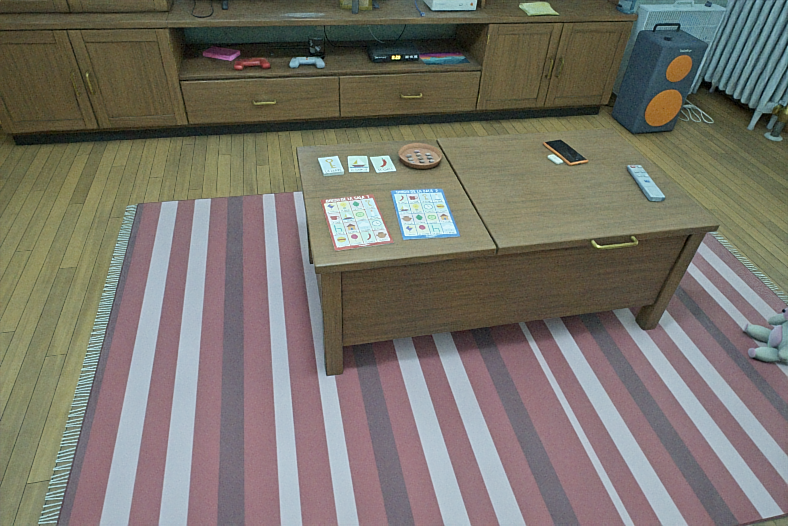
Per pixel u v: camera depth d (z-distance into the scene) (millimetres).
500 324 1602
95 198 2199
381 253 1318
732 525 1295
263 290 1830
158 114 2481
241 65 2472
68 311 1719
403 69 2612
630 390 1587
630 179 1654
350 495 1302
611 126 2970
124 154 2475
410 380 1573
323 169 1586
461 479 1348
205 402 1481
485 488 1333
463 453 1403
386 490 1316
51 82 2296
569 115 3040
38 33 2165
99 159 2431
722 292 1944
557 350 1691
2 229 2016
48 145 2501
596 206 1528
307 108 2614
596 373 1629
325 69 2556
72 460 1335
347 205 1464
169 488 1293
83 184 2271
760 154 2804
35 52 2211
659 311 1726
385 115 2748
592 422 1496
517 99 2837
